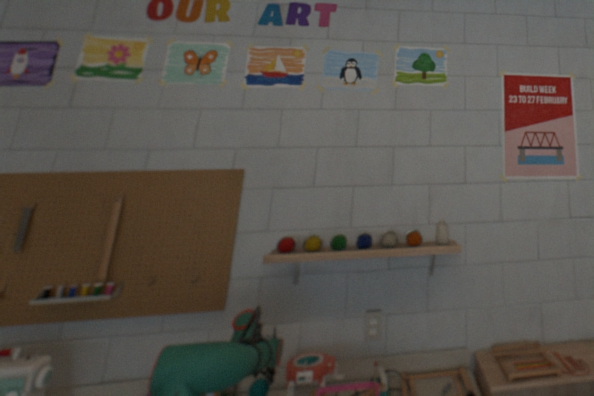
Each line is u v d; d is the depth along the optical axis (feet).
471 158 8.281
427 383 6.689
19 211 6.639
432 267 7.474
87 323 6.473
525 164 8.431
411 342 7.190
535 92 8.923
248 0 8.379
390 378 6.844
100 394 6.171
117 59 7.623
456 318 7.420
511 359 6.990
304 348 6.889
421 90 8.492
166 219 6.969
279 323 6.934
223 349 4.128
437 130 8.317
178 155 7.364
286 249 6.759
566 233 8.194
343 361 6.836
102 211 6.839
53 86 7.317
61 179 6.876
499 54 9.030
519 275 7.817
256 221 7.289
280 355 5.246
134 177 7.147
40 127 7.106
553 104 8.917
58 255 6.568
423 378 6.835
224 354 4.096
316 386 6.632
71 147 7.105
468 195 8.066
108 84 7.486
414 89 8.472
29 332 6.319
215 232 7.043
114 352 6.432
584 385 7.392
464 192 8.068
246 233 7.217
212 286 6.818
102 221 6.800
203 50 7.943
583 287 7.962
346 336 7.043
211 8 8.197
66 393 6.106
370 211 7.669
